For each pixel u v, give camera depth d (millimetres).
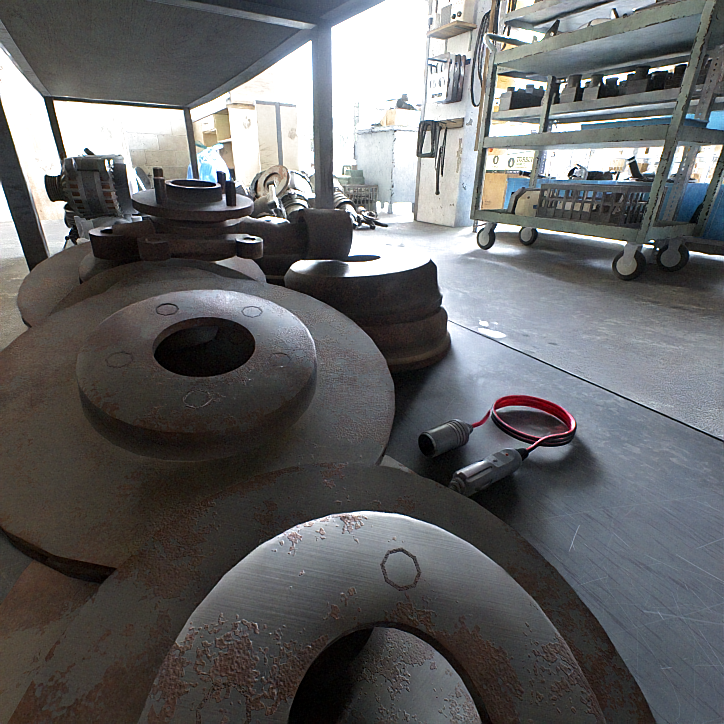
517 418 426
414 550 162
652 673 211
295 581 146
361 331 351
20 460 213
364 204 3820
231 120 4379
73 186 878
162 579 170
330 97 887
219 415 225
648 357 964
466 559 163
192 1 712
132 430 216
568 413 410
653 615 238
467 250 2224
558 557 273
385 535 164
